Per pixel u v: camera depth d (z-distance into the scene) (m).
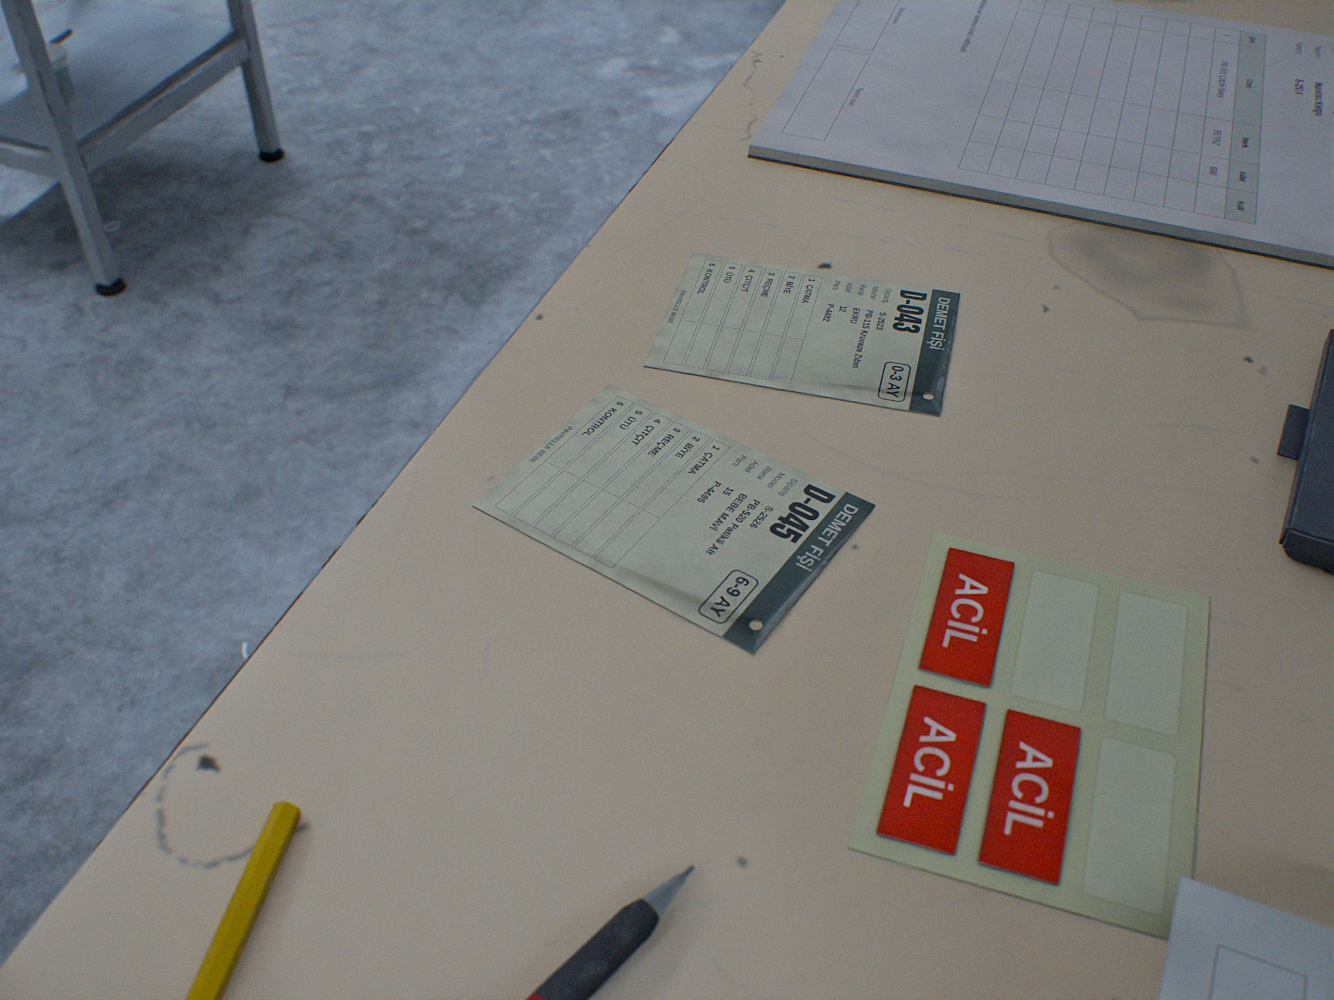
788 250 0.526
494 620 0.389
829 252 0.526
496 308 1.769
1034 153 0.570
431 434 0.447
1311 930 0.298
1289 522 0.400
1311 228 0.530
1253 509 0.424
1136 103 0.603
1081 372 0.473
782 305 0.499
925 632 0.385
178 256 1.854
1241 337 0.488
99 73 1.796
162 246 1.872
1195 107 0.601
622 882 0.329
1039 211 0.547
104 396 1.637
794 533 0.414
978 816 0.341
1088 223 0.542
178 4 2.442
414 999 0.307
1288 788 0.349
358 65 2.266
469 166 2.029
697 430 0.448
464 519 0.419
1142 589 0.398
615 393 0.461
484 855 0.334
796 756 0.356
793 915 0.322
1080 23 0.662
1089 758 0.354
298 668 0.376
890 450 0.443
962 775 0.349
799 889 0.327
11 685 1.317
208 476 1.535
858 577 0.402
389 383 1.657
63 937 0.317
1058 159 0.566
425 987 0.309
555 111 2.153
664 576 0.401
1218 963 0.293
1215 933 0.298
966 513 0.422
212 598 1.402
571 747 0.357
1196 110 0.599
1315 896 0.326
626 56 2.293
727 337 0.484
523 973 0.311
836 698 0.369
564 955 0.315
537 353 0.479
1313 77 0.624
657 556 0.406
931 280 0.512
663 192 0.557
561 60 2.281
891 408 0.457
